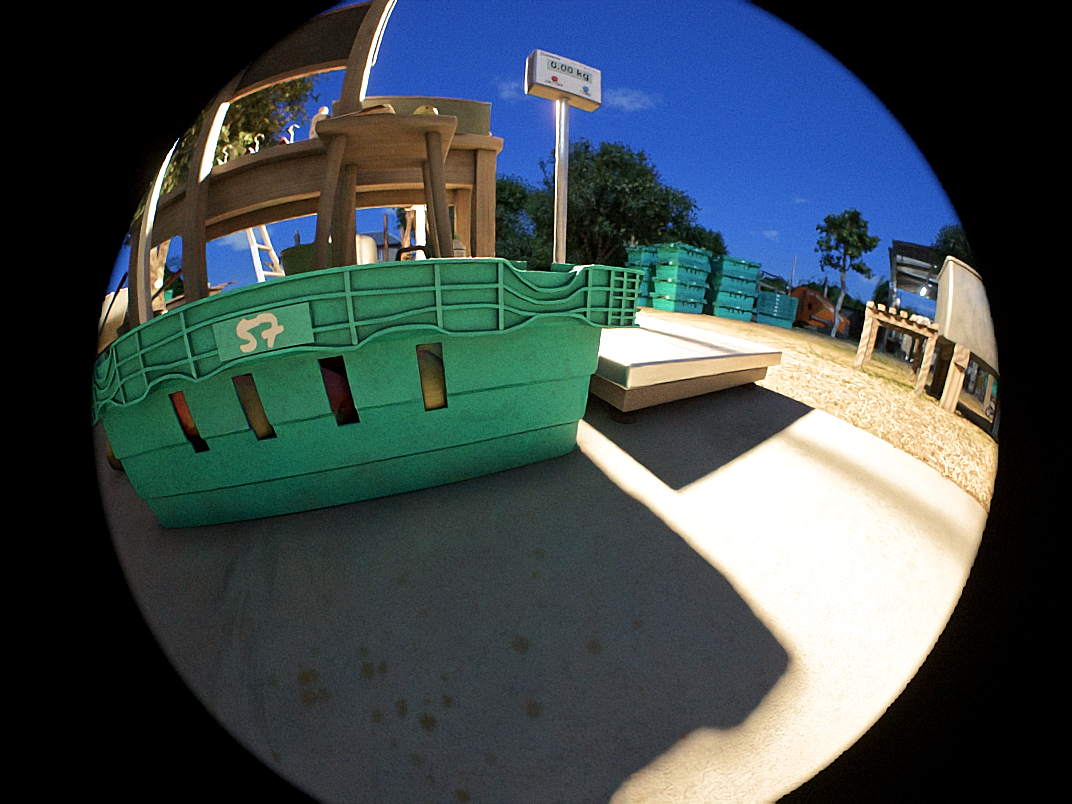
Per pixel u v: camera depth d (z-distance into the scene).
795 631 0.113
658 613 0.147
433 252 0.737
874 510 0.190
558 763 0.070
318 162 0.601
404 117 0.377
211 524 0.155
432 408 0.223
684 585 0.164
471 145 0.783
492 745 0.078
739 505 0.233
